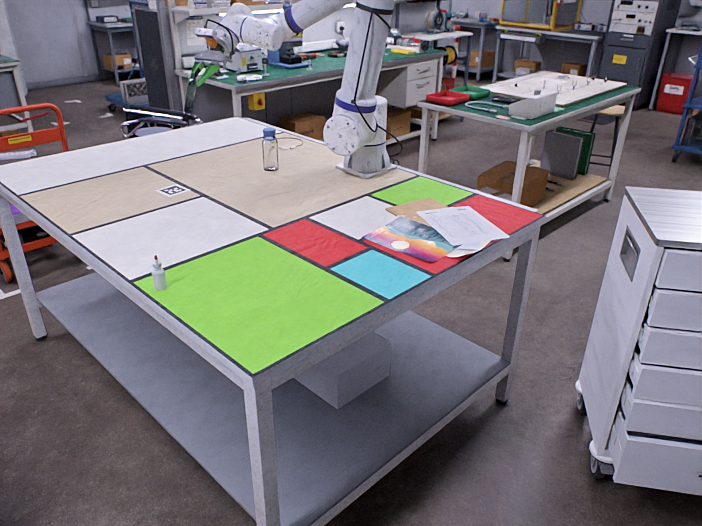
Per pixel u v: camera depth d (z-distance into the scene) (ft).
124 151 8.873
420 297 5.595
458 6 29.611
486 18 28.629
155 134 9.688
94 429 7.695
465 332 9.740
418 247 6.136
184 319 4.911
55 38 25.486
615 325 6.461
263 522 5.101
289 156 8.761
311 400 7.099
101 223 6.578
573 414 8.052
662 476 6.053
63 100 23.768
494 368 7.684
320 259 5.884
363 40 6.736
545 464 7.263
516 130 20.662
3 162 16.983
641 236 5.887
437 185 7.763
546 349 9.353
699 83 23.203
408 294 5.363
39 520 6.476
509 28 25.360
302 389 7.273
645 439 5.925
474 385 7.379
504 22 25.481
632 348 5.963
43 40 25.187
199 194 7.380
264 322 4.886
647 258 5.646
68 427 7.722
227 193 7.421
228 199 7.246
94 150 8.897
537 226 6.848
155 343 8.076
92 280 9.567
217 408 6.957
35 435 7.590
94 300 9.032
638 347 6.555
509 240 6.453
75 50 26.217
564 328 9.879
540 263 11.917
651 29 21.831
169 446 7.449
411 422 6.790
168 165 8.336
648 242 5.663
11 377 8.596
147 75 16.212
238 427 6.687
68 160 8.472
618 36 22.690
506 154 18.230
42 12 24.800
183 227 6.511
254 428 4.591
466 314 10.220
